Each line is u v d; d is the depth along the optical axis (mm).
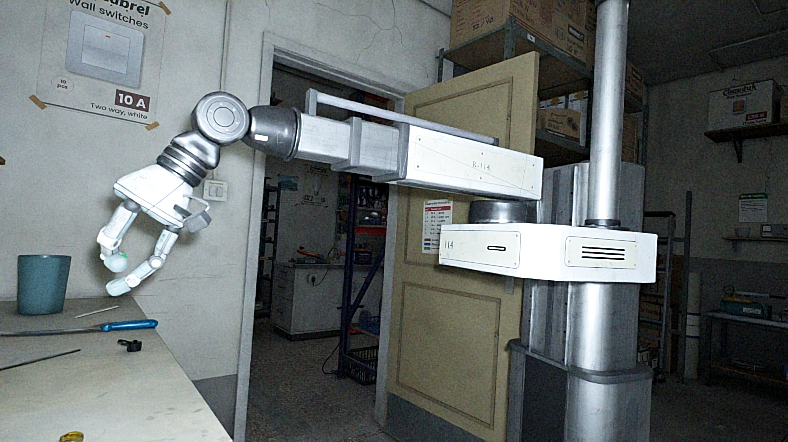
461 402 1957
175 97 1676
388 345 2444
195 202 1729
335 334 4521
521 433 956
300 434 2281
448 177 727
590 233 668
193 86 1717
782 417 2993
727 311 3780
